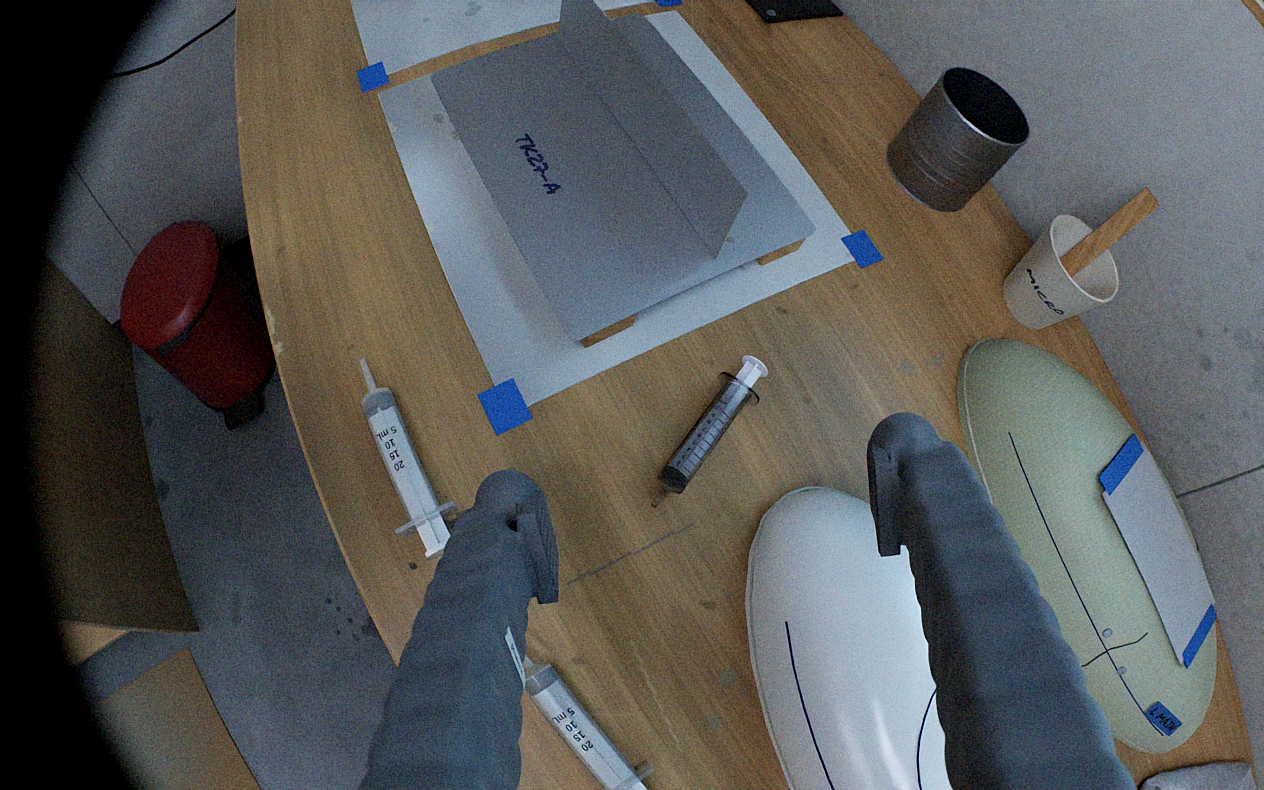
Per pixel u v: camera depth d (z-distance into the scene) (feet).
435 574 0.647
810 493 1.263
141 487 2.880
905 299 1.554
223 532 3.217
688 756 1.102
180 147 2.421
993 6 1.469
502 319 1.266
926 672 1.026
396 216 1.276
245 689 2.947
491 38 1.496
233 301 2.896
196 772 2.565
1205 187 1.199
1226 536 1.512
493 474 0.845
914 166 1.599
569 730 1.003
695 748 1.110
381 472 1.115
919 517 0.630
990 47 1.567
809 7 1.847
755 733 1.147
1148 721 1.232
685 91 1.500
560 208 1.305
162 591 2.661
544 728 1.052
